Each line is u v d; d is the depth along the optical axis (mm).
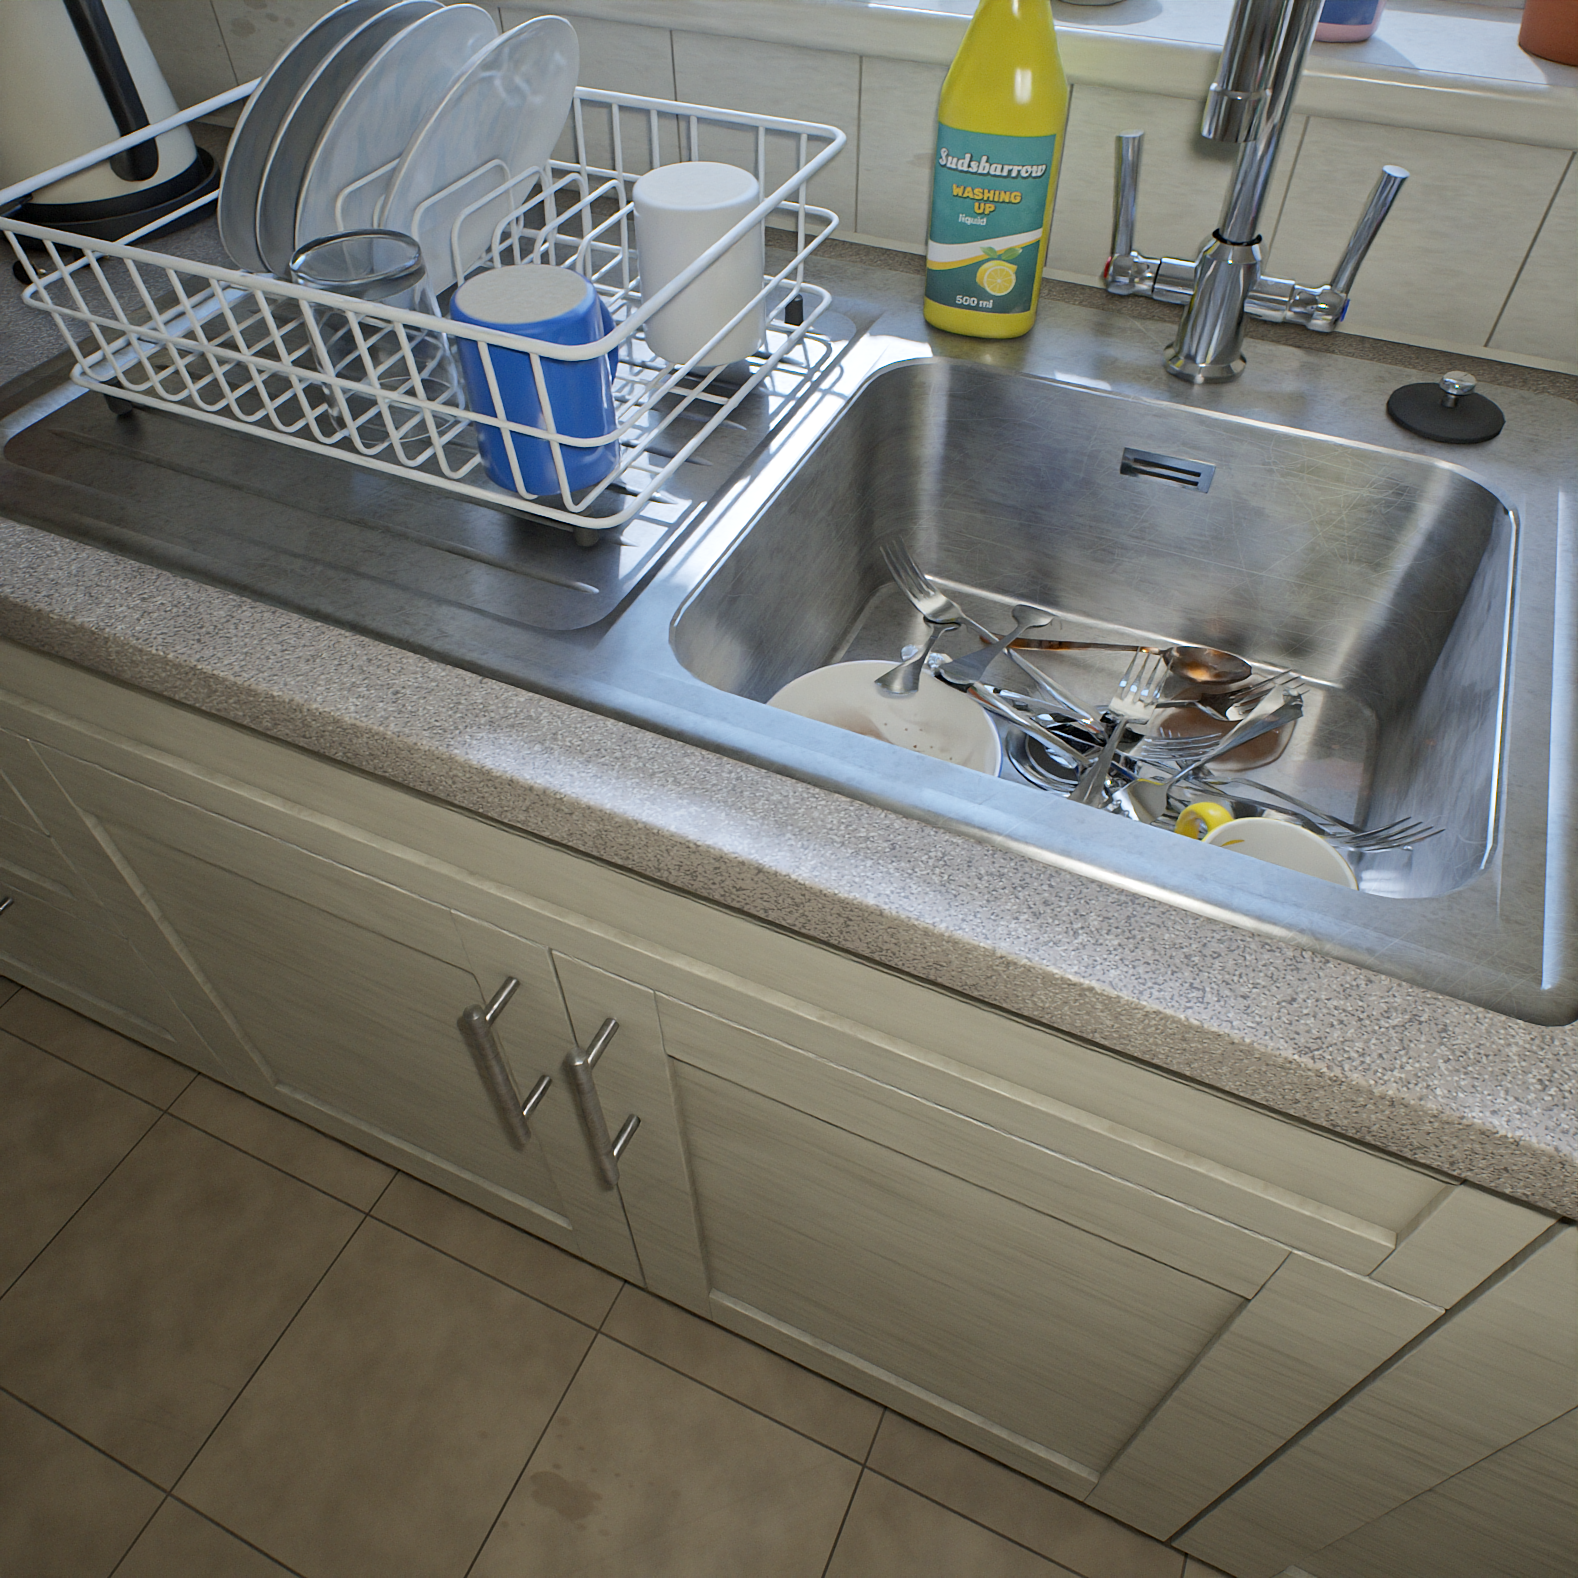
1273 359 773
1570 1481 623
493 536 658
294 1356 1219
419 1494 1133
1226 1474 807
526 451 619
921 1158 668
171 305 838
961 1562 1092
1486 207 722
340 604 606
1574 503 657
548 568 637
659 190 681
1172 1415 774
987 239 743
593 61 899
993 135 699
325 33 702
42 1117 1402
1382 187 653
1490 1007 442
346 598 611
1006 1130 604
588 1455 1155
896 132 840
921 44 781
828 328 820
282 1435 1169
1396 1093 420
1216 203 784
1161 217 804
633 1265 1075
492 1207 1146
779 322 822
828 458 732
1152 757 738
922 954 485
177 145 919
